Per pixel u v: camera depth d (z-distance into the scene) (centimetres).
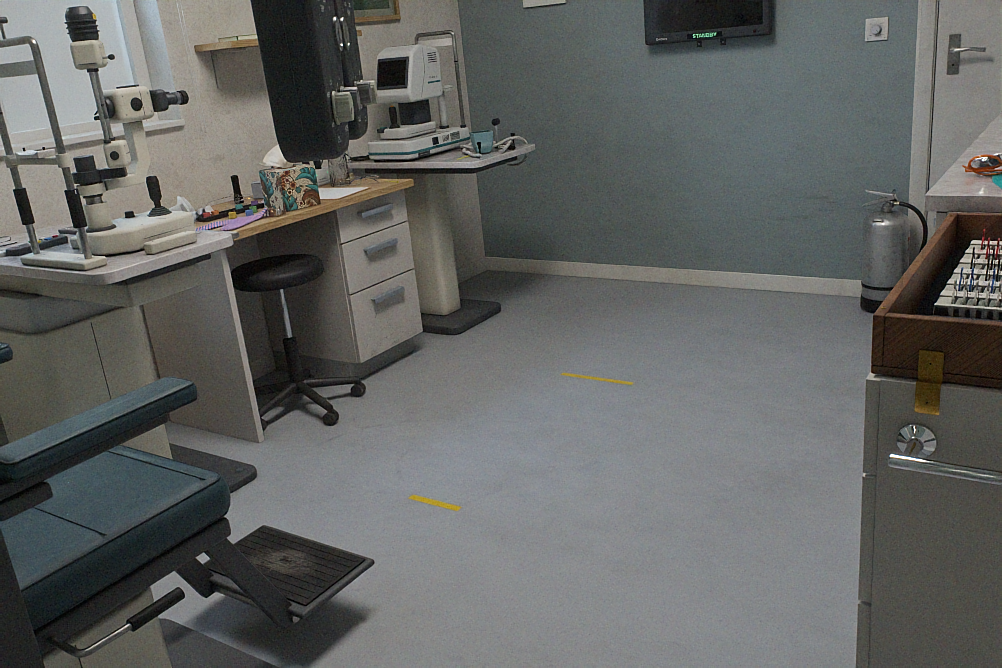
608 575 215.7
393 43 422.2
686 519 236.0
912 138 362.8
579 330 389.3
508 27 447.8
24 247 242.3
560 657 189.5
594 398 317.6
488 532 239.7
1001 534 111.2
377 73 383.5
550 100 448.1
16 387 259.1
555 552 227.4
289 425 321.9
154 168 323.4
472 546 233.9
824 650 183.5
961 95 348.6
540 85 448.4
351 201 329.6
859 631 126.8
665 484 254.6
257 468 291.0
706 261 429.7
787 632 189.9
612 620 199.4
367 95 121.7
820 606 196.9
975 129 349.7
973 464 110.3
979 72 342.8
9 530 149.1
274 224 300.2
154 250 224.2
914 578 119.4
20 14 294.0
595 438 287.1
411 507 256.6
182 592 145.3
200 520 158.2
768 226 407.4
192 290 302.4
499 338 389.8
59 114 308.2
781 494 243.2
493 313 420.4
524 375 345.4
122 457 172.6
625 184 440.2
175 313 312.2
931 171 363.2
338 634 204.5
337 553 211.2
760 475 254.1
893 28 353.7
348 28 122.6
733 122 400.8
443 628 202.7
